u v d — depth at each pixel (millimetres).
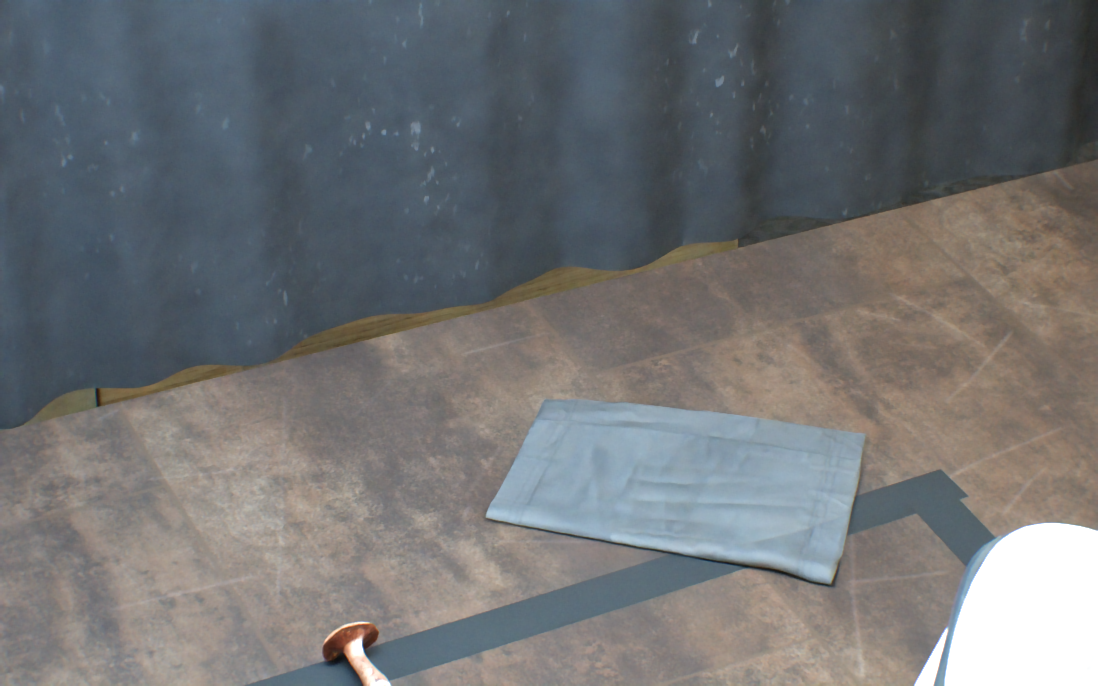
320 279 2121
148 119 1974
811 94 2230
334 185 2085
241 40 1966
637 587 1910
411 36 2038
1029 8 2269
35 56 1921
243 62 1975
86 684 1817
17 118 1932
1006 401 2092
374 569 1919
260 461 2013
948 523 1973
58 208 1991
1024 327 2171
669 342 2144
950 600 1906
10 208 1955
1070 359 2138
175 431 2040
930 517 1978
